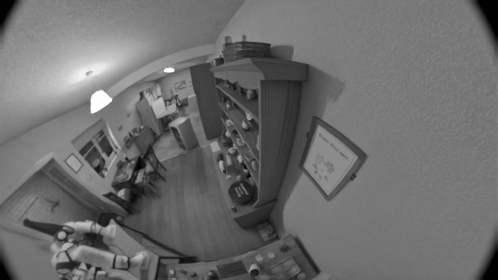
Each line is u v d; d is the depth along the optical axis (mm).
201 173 2370
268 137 475
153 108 3226
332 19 110
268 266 515
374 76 109
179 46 1112
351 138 253
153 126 3565
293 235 821
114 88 1000
